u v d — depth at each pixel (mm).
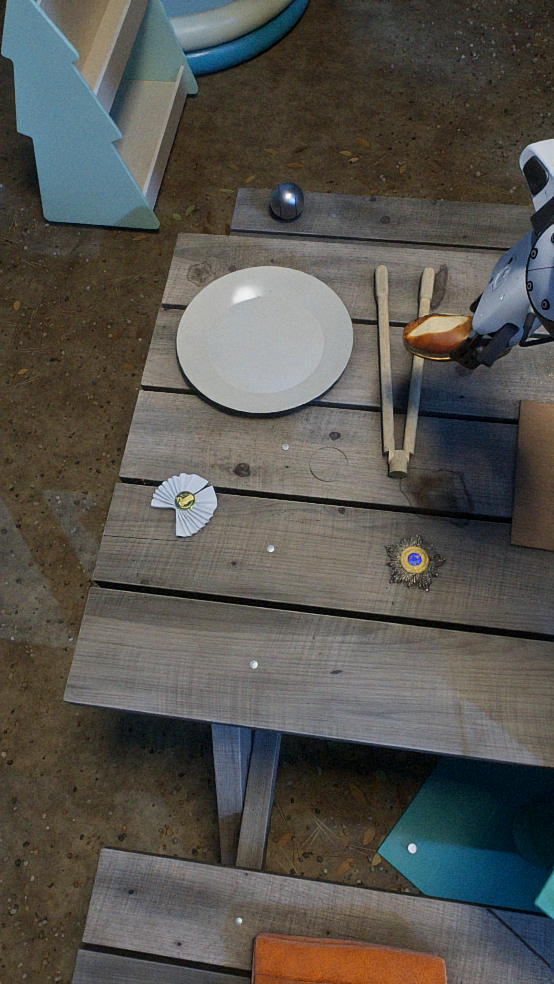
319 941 936
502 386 944
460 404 935
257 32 2275
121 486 909
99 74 1686
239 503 892
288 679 801
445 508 876
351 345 955
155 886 987
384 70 2296
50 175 1893
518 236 1430
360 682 796
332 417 936
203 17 2167
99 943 962
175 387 967
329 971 893
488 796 1402
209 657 815
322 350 974
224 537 874
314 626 824
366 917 960
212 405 952
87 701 801
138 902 980
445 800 1402
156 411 952
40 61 1582
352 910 964
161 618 836
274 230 1466
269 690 797
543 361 957
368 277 1028
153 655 819
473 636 811
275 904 971
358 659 806
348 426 929
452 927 951
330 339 976
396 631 817
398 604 830
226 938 957
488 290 685
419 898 967
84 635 832
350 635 818
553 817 1175
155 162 2006
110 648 824
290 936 943
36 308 1966
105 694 803
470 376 952
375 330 990
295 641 818
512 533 854
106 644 826
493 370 954
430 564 841
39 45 1546
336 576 847
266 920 964
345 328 971
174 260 1058
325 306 994
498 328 661
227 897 977
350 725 777
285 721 782
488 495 881
